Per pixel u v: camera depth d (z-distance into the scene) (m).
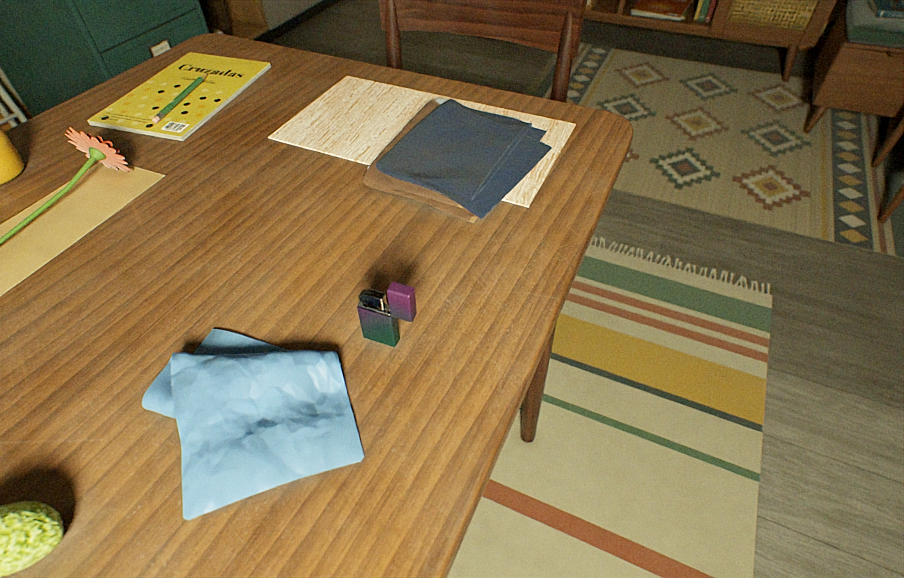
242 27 2.575
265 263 0.498
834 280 1.496
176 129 0.655
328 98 0.711
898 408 1.220
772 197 1.751
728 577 0.982
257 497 0.346
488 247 0.507
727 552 1.011
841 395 1.244
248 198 0.567
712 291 1.470
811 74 2.345
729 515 1.057
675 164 1.890
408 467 0.359
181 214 0.550
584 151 0.617
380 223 0.534
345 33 2.753
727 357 1.318
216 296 0.470
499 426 0.379
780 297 1.456
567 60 0.957
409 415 0.386
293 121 0.671
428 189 0.553
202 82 0.739
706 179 1.825
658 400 1.238
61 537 0.323
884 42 1.733
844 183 1.794
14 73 2.011
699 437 1.172
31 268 0.497
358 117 0.675
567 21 0.918
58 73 1.892
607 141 0.631
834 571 0.992
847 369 1.293
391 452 0.366
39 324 0.451
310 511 0.339
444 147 0.600
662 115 2.124
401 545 0.324
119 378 0.412
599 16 2.401
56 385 0.409
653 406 1.228
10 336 0.443
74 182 0.558
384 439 0.373
